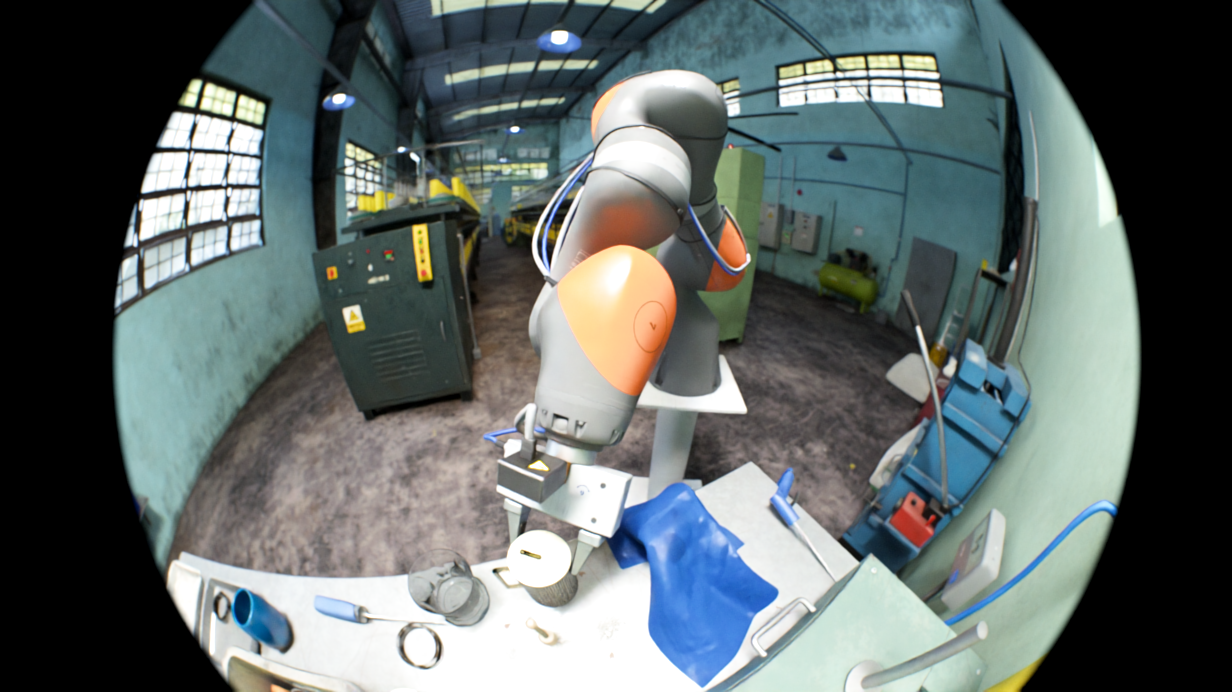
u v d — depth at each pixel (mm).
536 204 7264
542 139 21295
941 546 537
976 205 2120
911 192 3308
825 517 1178
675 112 342
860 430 1767
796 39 3713
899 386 2263
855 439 1686
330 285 1175
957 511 491
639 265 270
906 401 2067
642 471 1531
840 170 4577
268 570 414
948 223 2803
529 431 213
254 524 552
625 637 262
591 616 286
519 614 275
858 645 143
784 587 306
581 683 200
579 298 265
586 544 252
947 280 2924
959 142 1896
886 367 2700
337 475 1151
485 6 3965
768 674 148
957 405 555
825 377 2471
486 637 235
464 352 1877
